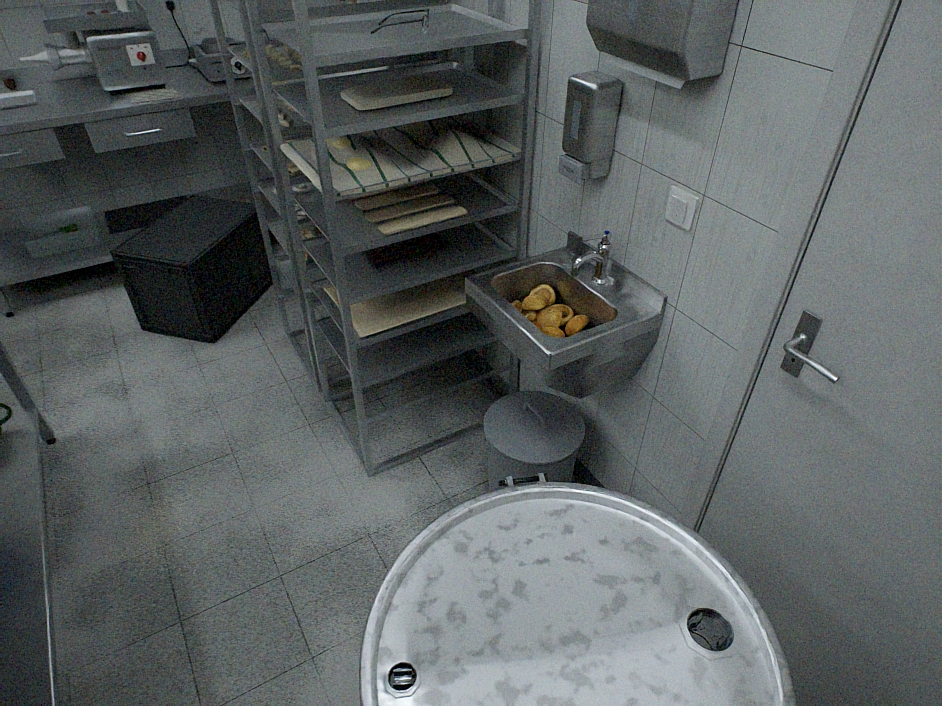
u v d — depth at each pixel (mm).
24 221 3215
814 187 1141
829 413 1282
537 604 1017
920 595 1233
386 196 2018
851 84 1030
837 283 1177
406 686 920
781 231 1226
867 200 1081
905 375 1120
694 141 1356
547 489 1170
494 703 899
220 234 2840
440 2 2012
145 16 2792
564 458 1841
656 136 1445
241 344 2902
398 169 1751
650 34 1204
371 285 1942
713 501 1681
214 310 2866
